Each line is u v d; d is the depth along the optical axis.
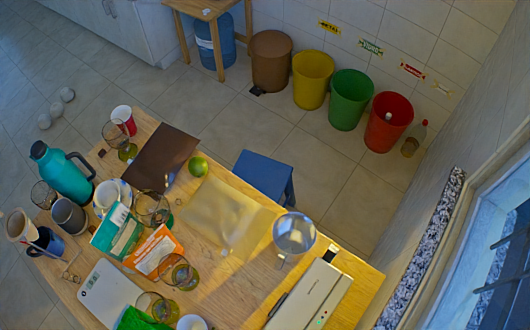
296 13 1.830
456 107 1.545
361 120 2.092
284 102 2.153
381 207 1.820
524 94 0.540
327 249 0.889
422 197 1.215
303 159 1.961
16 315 1.462
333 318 0.861
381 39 1.601
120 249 0.872
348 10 1.587
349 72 1.878
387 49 1.626
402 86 1.752
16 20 2.891
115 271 0.898
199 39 2.043
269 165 1.433
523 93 0.549
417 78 1.636
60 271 0.891
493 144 0.635
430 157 1.603
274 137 2.030
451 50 1.356
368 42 1.670
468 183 0.721
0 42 2.709
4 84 2.357
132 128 1.102
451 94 1.550
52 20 2.766
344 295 0.891
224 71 2.284
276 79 2.072
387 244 1.377
